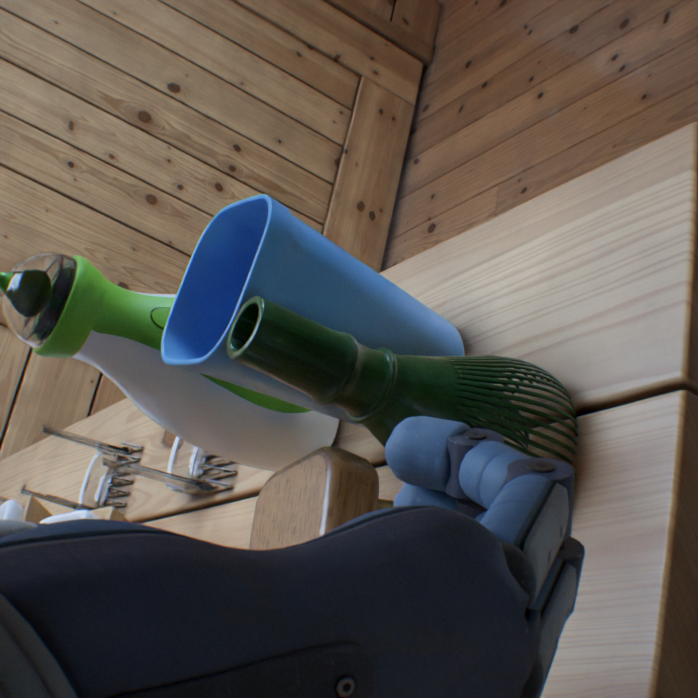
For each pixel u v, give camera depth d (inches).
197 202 72.68
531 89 73.40
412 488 9.05
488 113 77.23
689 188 13.26
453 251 17.53
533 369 13.45
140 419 26.98
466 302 16.61
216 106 75.47
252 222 15.57
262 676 5.05
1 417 60.79
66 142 68.04
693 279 12.68
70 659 4.66
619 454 12.51
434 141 82.45
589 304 14.09
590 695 11.32
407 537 5.86
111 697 4.64
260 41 79.22
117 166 69.74
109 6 72.19
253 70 78.17
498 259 16.34
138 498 24.97
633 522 11.88
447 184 78.07
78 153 68.25
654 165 14.03
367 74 84.29
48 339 16.09
